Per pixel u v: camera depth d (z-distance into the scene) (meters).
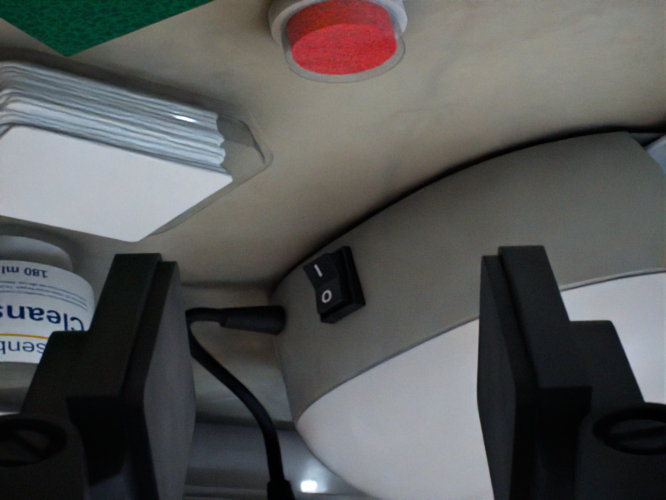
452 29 0.337
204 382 0.564
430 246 0.401
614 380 0.148
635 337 0.363
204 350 0.492
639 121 0.392
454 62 0.352
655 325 0.362
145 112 0.342
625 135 0.387
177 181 0.344
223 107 0.361
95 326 0.148
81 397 0.134
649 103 0.383
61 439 0.133
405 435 0.410
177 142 0.341
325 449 0.443
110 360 0.140
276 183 0.405
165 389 0.153
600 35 0.346
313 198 0.417
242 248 0.446
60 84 0.329
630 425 0.131
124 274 0.160
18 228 0.415
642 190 0.377
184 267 0.455
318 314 0.438
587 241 0.372
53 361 0.155
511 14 0.333
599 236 0.372
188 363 0.175
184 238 0.434
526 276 0.157
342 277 0.423
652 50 0.356
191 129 0.346
